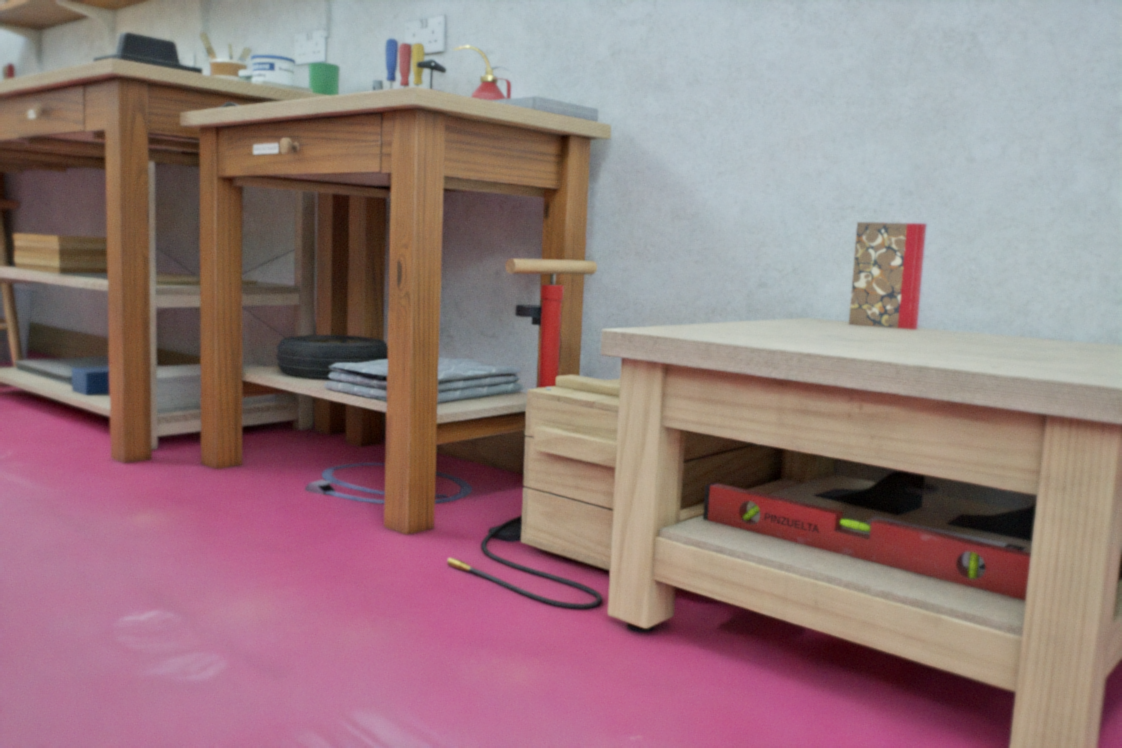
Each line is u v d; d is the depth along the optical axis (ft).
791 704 3.916
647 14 6.637
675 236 6.612
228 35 10.053
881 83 5.611
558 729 3.632
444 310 8.183
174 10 10.726
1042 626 3.349
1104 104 4.876
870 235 5.341
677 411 4.322
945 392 3.445
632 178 6.814
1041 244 5.112
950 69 5.353
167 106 7.435
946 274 5.444
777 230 6.108
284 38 9.413
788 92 5.995
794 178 6.008
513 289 7.642
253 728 3.543
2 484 6.696
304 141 6.361
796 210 6.014
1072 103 4.970
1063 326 5.070
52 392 8.953
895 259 5.286
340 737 3.506
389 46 7.843
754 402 4.064
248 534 5.821
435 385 5.961
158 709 3.653
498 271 7.736
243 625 4.468
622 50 6.795
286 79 8.891
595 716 3.745
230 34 10.027
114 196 7.224
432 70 7.603
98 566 5.162
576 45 7.060
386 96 5.621
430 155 5.718
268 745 3.430
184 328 11.067
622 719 3.730
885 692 4.061
